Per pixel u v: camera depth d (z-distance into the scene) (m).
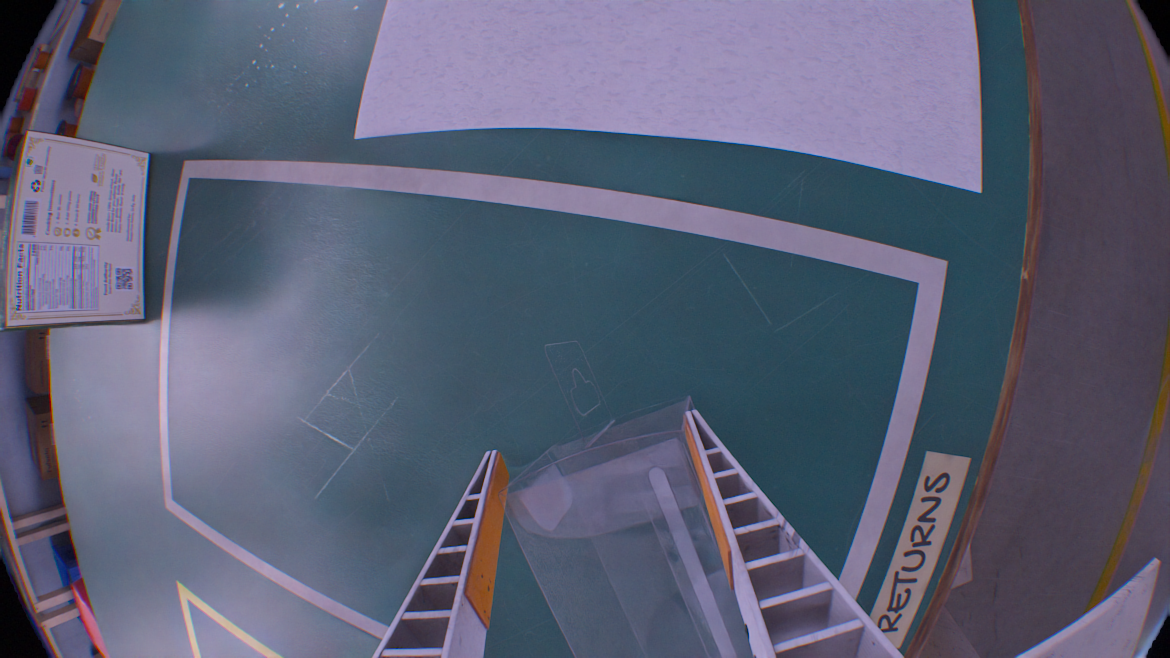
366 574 0.252
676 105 0.204
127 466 0.307
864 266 0.193
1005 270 0.179
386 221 0.236
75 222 0.219
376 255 0.238
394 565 0.247
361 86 0.237
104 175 0.240
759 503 0.126
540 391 0.224
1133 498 0.729
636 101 0.207
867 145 0.188
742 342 0.205
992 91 0.173
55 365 0.342
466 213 0.227
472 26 0.221
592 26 0.207
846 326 0.196
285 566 0.266
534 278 0.222
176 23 0.277
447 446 0.235
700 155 0.204
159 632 0.323
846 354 0.196
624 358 0.216
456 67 0.224
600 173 0.213
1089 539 0.766
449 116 0.225
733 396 0.207
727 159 0.202
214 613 0.291
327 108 0.242
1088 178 0.742
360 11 0.236
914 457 0.192
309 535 0.259
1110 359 0.751
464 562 0.126
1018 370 0.179
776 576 0.107
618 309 0.215
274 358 0.256
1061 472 0.789
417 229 0.233
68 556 1.337
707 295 0.207
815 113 0.192
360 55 0.236
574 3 0.208
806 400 0.201
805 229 0.197
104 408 0.312
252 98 0.255
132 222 0.271
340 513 0.252
